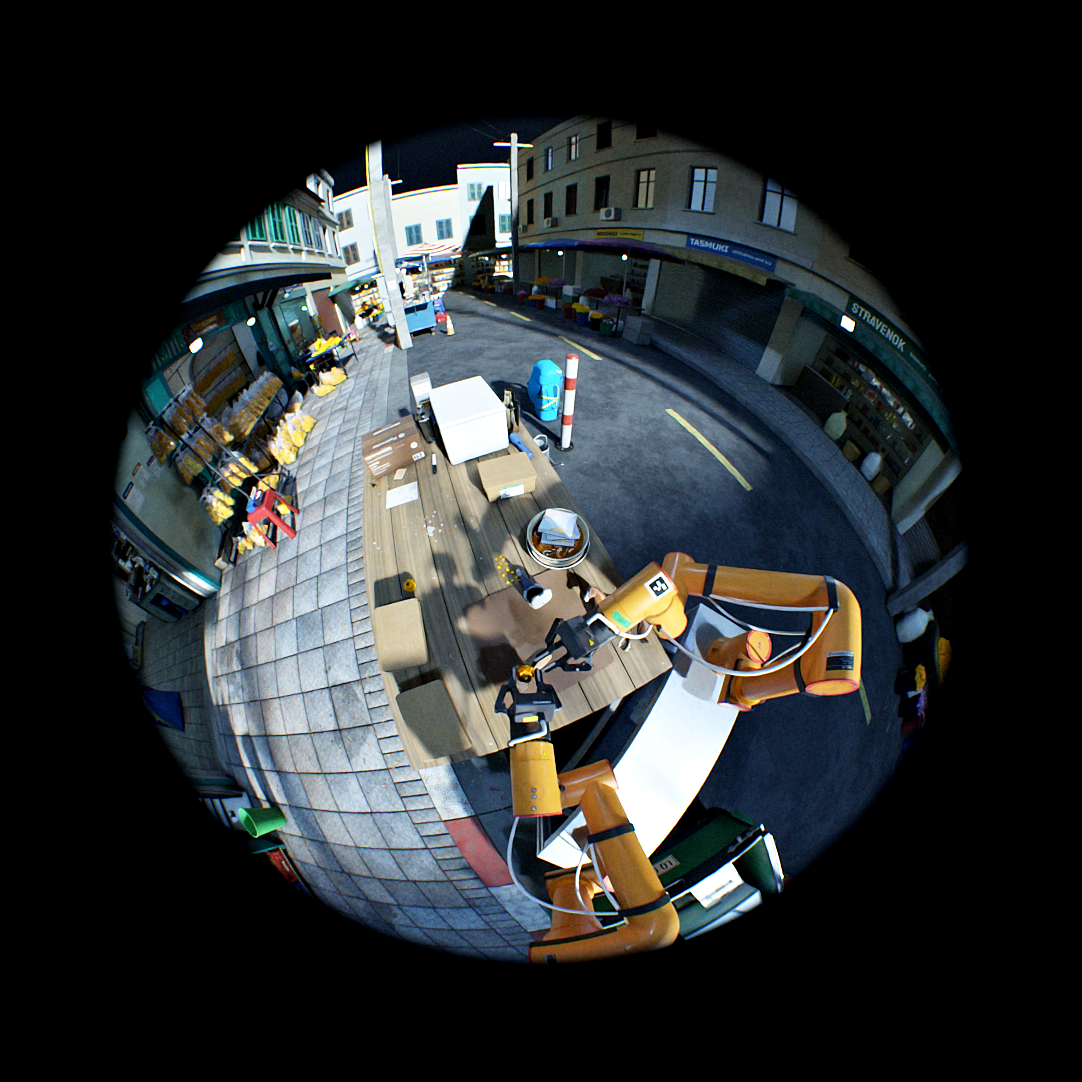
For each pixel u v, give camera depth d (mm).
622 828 254
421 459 1158
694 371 3677
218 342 1564
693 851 405
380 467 1063
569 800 335
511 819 901
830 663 233
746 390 3269
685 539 1837
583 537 868
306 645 1360
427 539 928
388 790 926
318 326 4741
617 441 2413
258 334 2017
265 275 1495
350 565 1713
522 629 762
